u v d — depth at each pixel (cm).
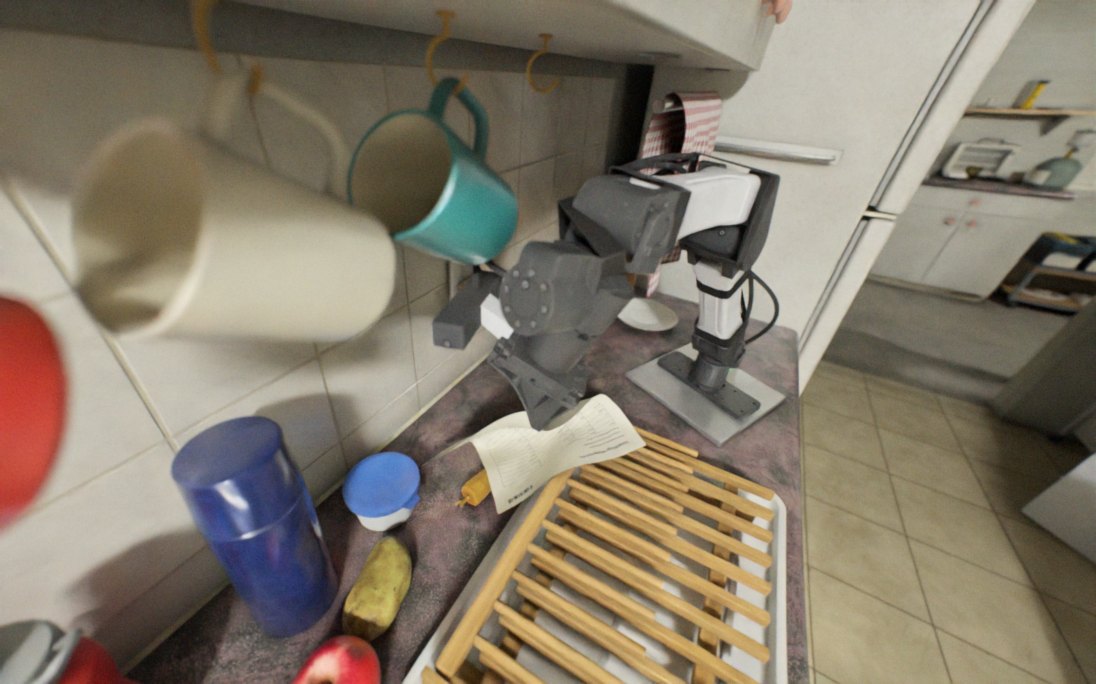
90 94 27.1
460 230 26.5
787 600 49.8
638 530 50.8
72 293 29.1
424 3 21.9
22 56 24.6
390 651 42.8
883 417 215.0
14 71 24.6
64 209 27.5
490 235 29.5
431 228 24.5
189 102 31.2
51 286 28.1
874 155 89.0
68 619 35.5
